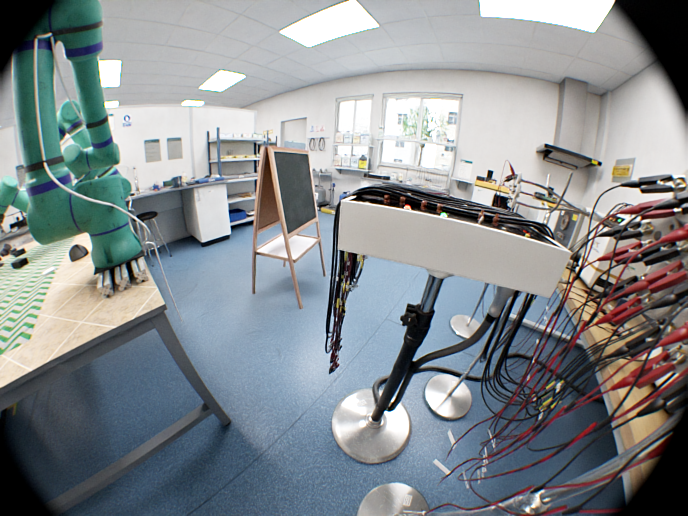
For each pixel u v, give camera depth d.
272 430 0.766
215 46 1.902
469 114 2.503
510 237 0.309
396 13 1.341
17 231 0.653
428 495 0.498
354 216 0.415
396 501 0.481
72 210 0.336
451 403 0.871
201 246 2.502
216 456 0.602
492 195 2.227
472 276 0.368
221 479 0.518
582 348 1.052
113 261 0.465
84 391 0.600
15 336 0.164
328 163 4.471
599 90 0.995
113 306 0.376
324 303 1.678
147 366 0.911
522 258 0.312
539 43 0.971
